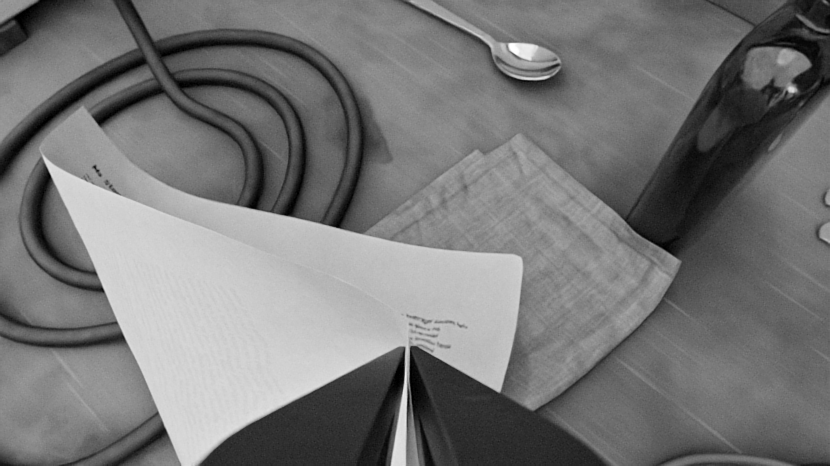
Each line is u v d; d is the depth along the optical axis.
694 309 0.393
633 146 0.451
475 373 0.355
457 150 0.450
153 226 0.207
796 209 0.426
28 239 0.406
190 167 0.445
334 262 0.398
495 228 0.415
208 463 0.076
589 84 0.478
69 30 0.508
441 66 0.487
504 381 0.363
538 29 0.505
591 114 0.464
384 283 0.393
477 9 0.516
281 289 0.186
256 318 0.208
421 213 0.421
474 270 0.382
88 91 0.475
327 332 0.198
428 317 0.380
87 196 0.243
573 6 0.517
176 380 0.257
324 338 0.202
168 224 0.198
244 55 0.494
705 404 0.365
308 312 0.192
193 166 0.445
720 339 0.383
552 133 0.457
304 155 0.439
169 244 0.207
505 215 0.420
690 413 0.363
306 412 0.096
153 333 0.254
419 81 0.480
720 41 0.497
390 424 0.123
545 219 0.418
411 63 0.489
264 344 0.218
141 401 0.368
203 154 0.450
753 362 0.377
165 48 0.486
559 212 0.422
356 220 0.424
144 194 0.399
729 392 0.368
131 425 0.362
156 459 0.353
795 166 0.442
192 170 0.444
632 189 0.434
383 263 0.398
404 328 0.155
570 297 0.392
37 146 0.454
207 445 0.260
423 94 0.474
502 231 0.414
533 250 0.408
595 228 0.415
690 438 0.356
